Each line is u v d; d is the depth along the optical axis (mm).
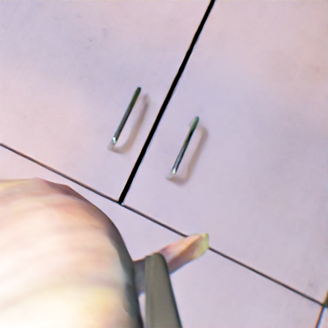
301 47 1321
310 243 1223
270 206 1227
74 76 1225
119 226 1171
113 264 121
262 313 1176
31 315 109
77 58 1235
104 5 1271
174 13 1292
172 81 1256
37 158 1176
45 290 111
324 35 1336
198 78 1266
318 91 1303
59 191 126
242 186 1228
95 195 1177
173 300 118
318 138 1278
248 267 1199
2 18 1229
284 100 1286
